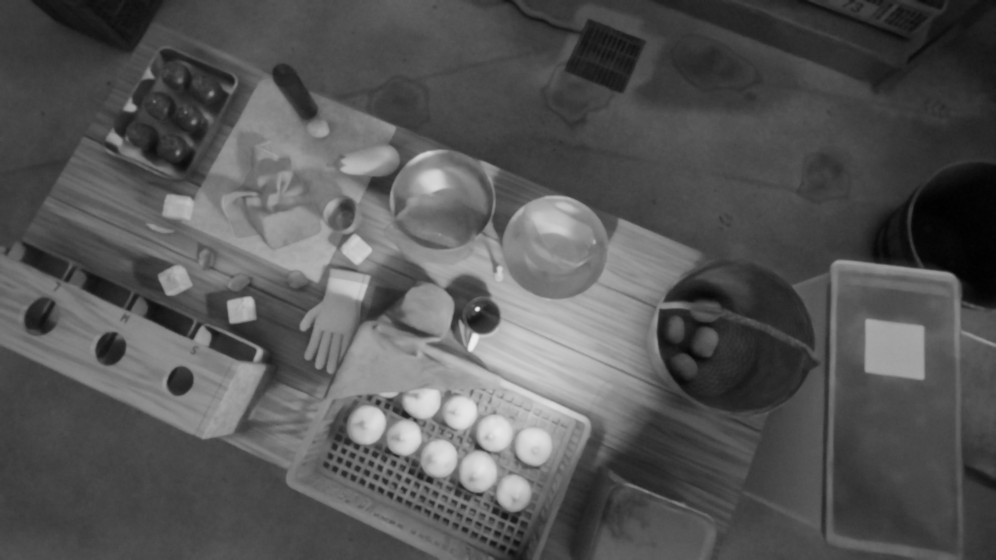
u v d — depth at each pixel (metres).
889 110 2.301
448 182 1.404
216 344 1.345
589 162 2.268
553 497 1.202
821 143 2.278
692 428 1.310
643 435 1.308
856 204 2.233
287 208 1.403
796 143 2.279
